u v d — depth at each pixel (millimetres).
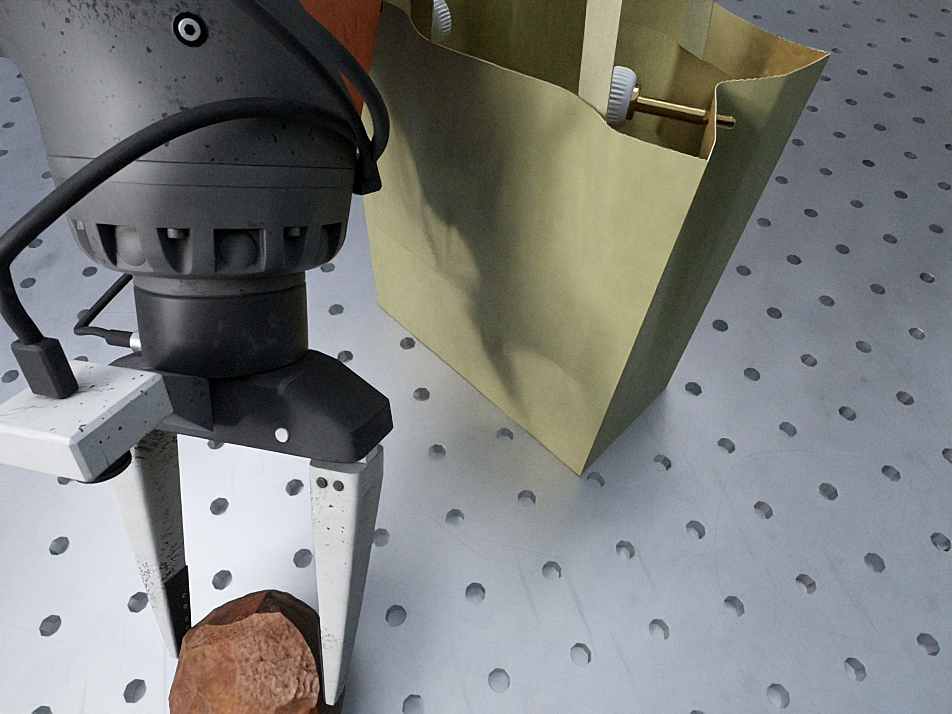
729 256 345
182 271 196
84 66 168
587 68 222
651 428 443
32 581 379
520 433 440
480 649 358
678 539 396
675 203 227
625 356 305
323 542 248
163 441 277
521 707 341
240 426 232
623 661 354
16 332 167
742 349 484
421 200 352
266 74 178
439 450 442
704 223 297
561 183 265
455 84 263
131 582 379
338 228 228
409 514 405
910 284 525
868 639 362
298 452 228
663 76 318
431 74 267
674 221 233
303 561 399
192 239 188
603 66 217
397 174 358
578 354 331
